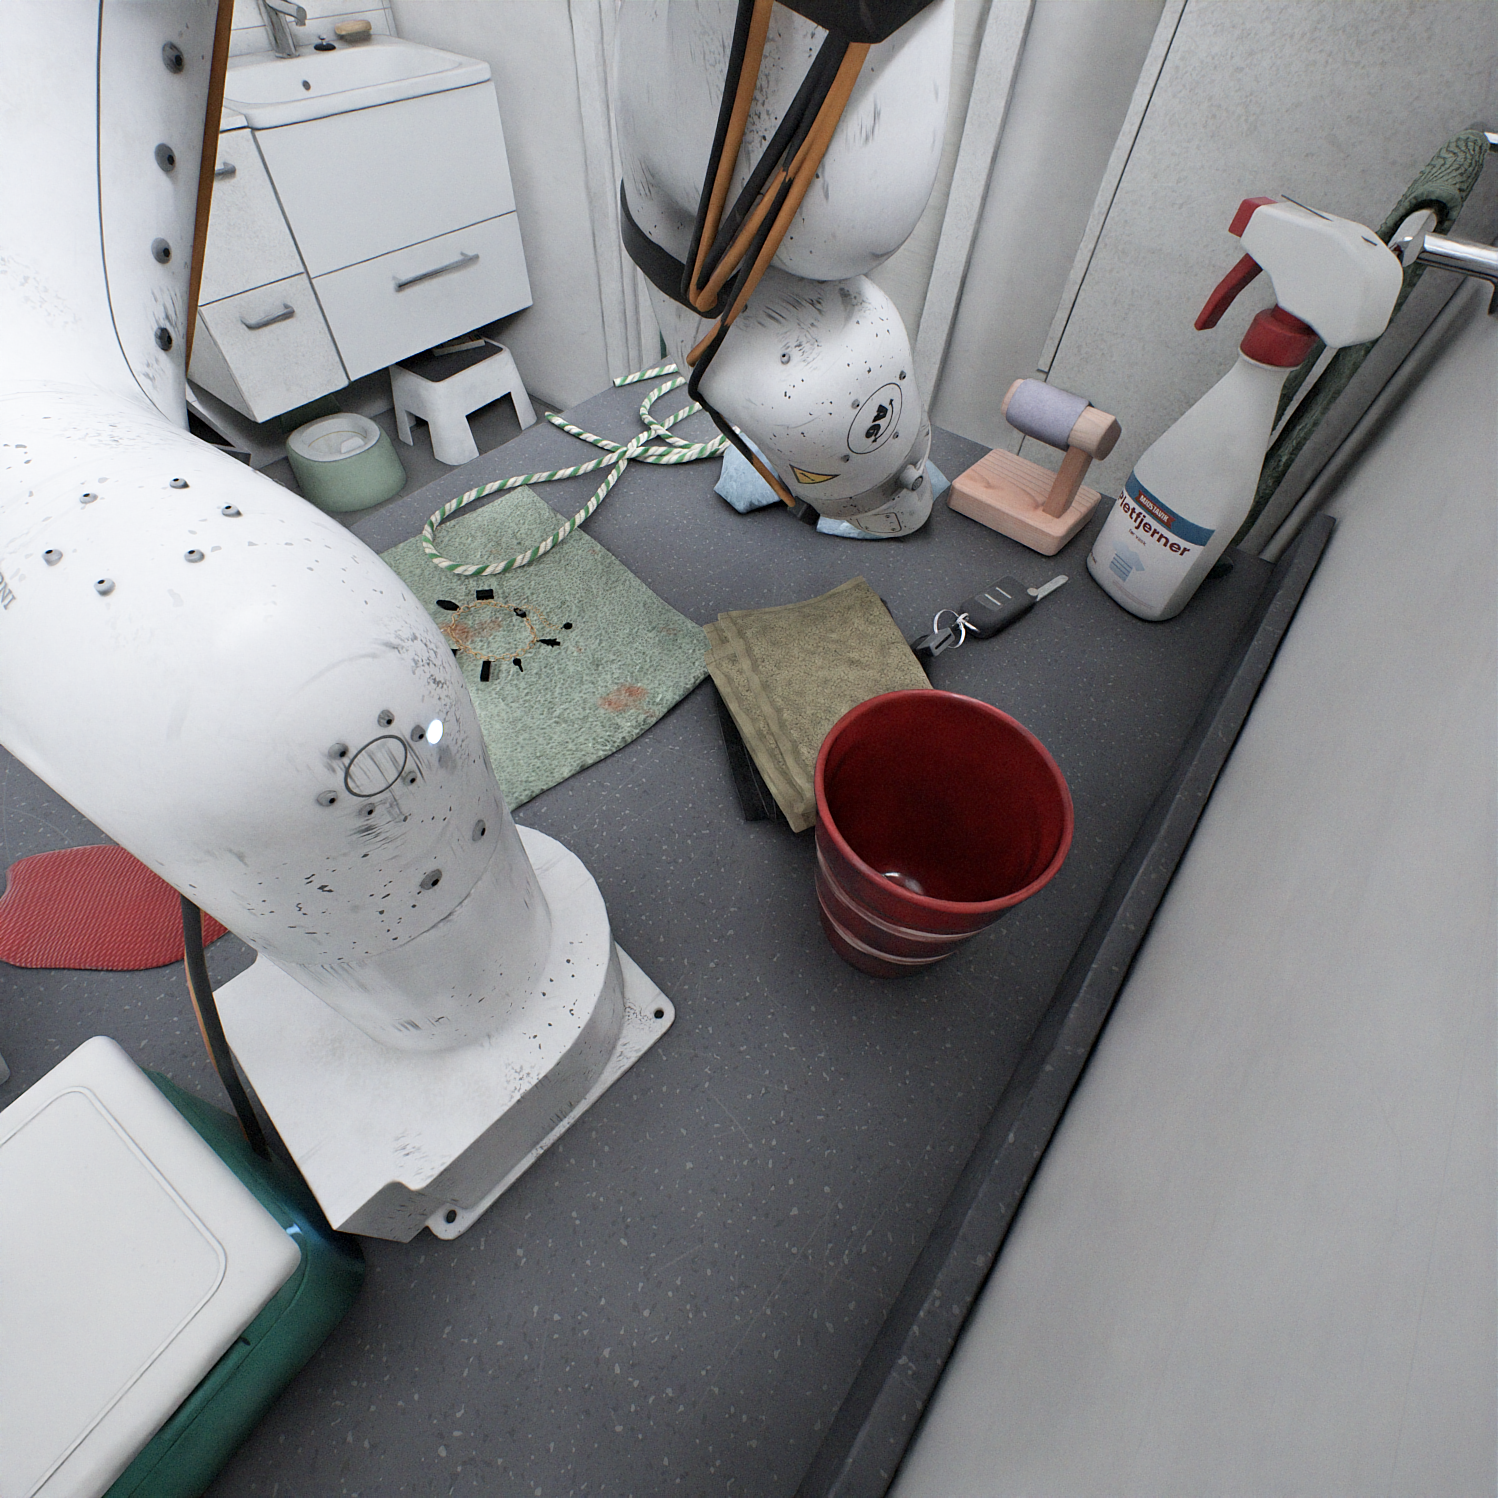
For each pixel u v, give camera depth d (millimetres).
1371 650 287
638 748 453
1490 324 457
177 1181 226
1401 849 175
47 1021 345
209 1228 219
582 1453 262
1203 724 438
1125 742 467
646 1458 261
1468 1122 109
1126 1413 143
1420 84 637
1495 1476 78
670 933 381
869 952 330
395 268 1738
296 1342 251
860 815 369
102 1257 214
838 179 216
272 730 130
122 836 141
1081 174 1161
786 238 235
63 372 173
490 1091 264
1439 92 633
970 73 1239
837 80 190
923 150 221
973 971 373
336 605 137
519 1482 257
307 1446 261
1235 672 444
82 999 352
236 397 1649
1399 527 362
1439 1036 125
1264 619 469
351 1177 247
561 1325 283
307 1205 278
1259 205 397
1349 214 712
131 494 136
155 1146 231
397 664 147
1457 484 314
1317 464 849
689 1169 316
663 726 464
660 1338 282
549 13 1565
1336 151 692
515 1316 284
